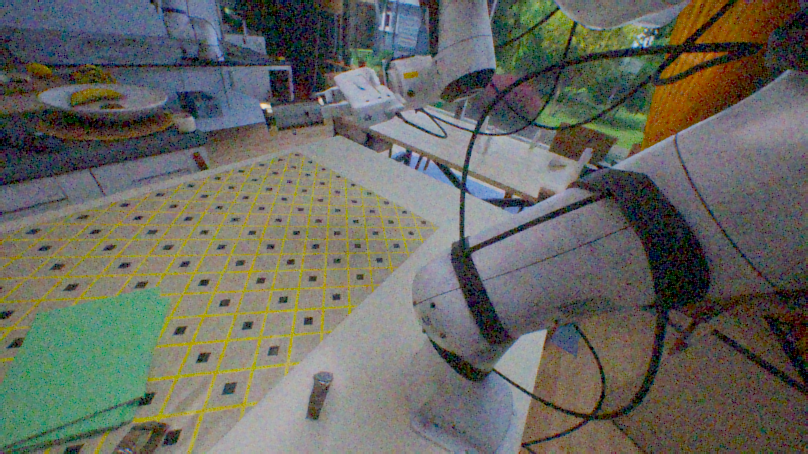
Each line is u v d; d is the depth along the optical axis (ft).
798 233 0.402
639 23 4.707
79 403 1.297
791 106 0.413
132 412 1.350
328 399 1.562
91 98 3.230
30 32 7.160
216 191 2.921
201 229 2.444
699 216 0.476
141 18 9.091
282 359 1.689
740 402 3.076
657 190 0.515
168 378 1.511
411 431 1.507
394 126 6.811
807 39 0.379
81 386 1.349
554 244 0.689
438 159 5.733
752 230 0.433
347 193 3.329
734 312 7.010
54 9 7.661
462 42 1.275
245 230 2.528
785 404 2.807
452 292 0.779
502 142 7.277
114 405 1.313
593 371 5.005
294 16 13.832
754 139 0.433
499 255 0.776
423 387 1.443
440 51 1.350
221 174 3.195
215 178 3.110
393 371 1.746
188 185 2.922
